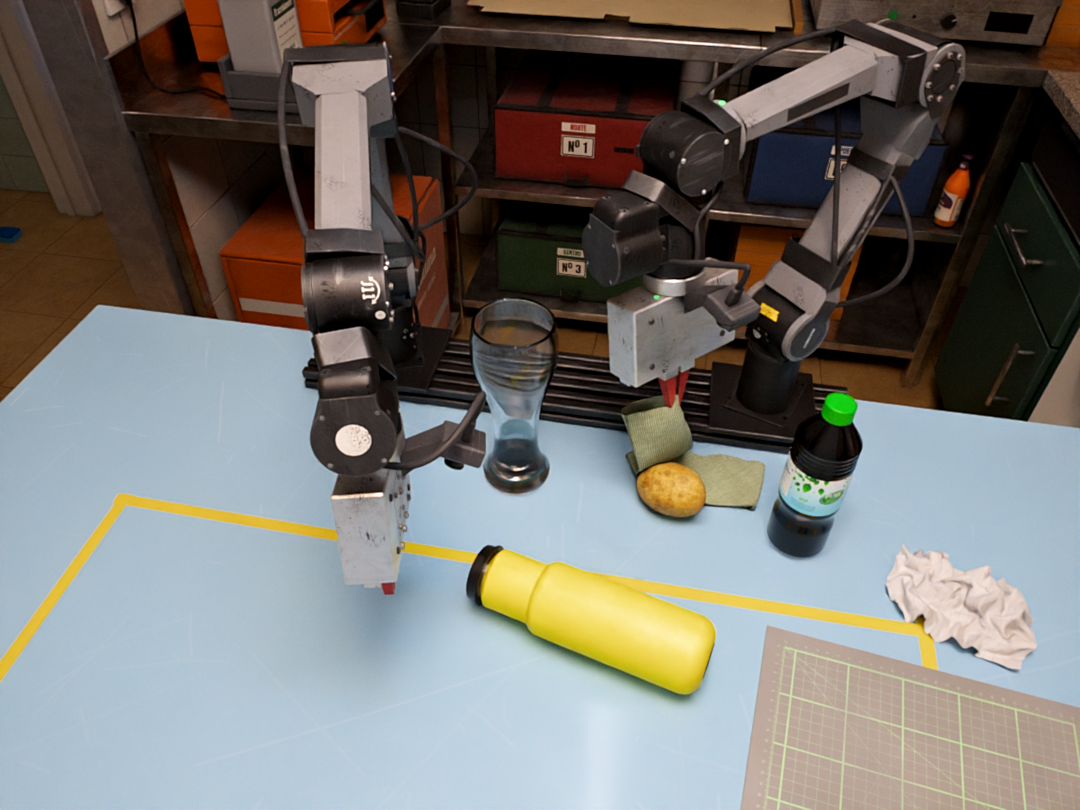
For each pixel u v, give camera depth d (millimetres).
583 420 1016
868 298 863
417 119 2701
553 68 2283
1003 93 1933
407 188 2054
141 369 1107
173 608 827
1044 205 1683
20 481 955
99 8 1445
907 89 731
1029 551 879
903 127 792
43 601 832
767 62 1802
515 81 2216
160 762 710
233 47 1472
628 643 729
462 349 1089
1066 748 714
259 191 2097
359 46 723
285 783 697
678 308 761
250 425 1025
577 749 720
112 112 1513
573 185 2150
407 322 1021
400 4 1915
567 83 2203
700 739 726
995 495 938
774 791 689
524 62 2320
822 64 722
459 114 2661
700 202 711
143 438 1008
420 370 1048
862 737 723
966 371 1998
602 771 705
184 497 937
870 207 838
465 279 2750
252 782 698
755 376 952
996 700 748
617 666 746
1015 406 1700
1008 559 871
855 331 2324
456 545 887
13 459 982
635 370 764
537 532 900
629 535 897
